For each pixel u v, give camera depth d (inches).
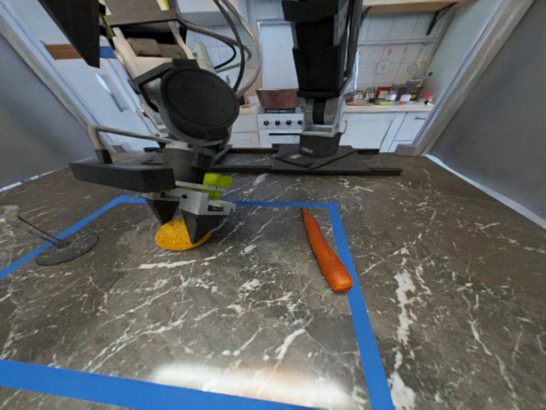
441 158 20.18
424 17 46.32
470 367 5.78
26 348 6.46
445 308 7.28
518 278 8.29
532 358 5.94
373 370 5.76
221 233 11.20
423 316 7.05
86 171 7.06
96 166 6.56
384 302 7.53
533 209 12.25
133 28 7.52
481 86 16.10
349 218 12.15
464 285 8.07
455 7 43.20
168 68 6.18
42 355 6.28
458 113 18.18
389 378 5.61
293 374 5.73
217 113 6.28
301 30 9.53
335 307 7.40
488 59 14.62
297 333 6.67
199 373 5.80
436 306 7.35
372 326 6.80
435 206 13.08
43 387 5.60
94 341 6.59
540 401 5.15
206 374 5.78
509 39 14.03
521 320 6.87
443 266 8.91
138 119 49.35
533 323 6.77
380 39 49.86
